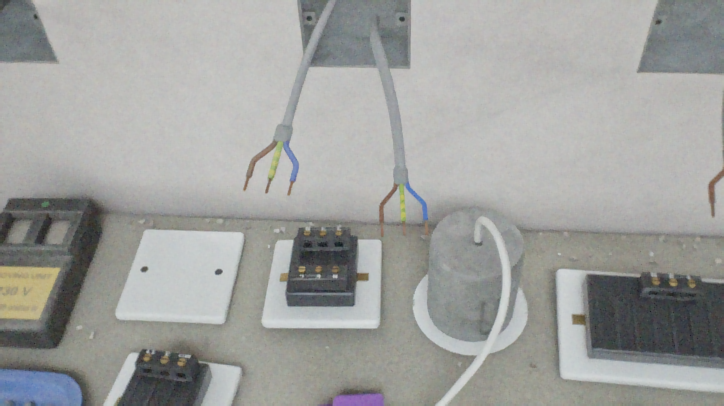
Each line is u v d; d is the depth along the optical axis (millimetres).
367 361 507
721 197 540
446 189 564
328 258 536
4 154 586
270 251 581
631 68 463
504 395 483
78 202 575
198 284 551
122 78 513
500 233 479
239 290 556
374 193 576
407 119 514
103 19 476
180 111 531
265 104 517
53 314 520
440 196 570
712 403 470
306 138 538
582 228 581
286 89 505
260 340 524
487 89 487
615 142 510
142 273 562
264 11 459
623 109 488
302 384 498
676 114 486
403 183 402
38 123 555
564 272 528
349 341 519
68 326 542
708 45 477
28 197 625
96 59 502
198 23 471
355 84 496
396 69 483
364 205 587
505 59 468
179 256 571
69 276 545
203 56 491
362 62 486
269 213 607
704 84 466
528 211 573
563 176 540
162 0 461
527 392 484
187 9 464
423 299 536
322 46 501
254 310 543
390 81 436
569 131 507
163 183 593
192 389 467
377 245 565
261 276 564
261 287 557
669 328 479
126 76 511
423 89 493
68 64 508
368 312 514
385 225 593
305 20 466
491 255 466
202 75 503
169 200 608
